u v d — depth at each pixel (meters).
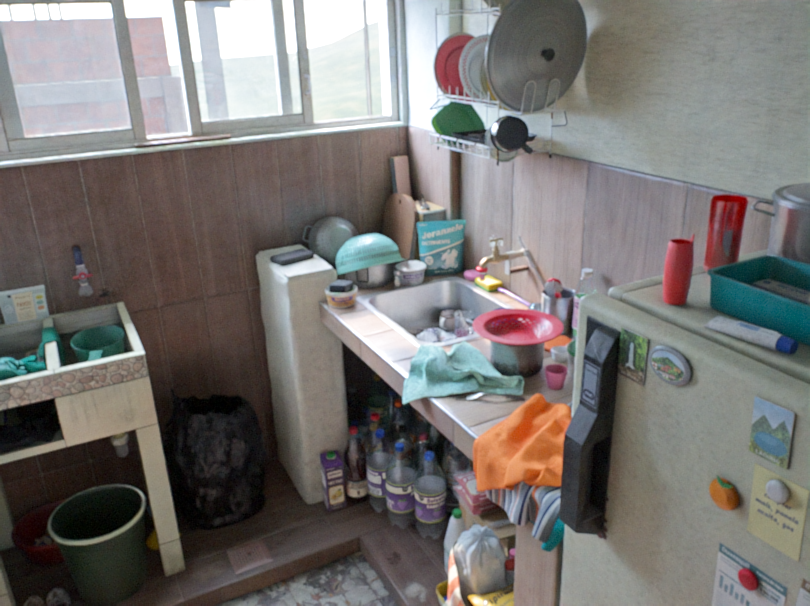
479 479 1.589
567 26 1.861
